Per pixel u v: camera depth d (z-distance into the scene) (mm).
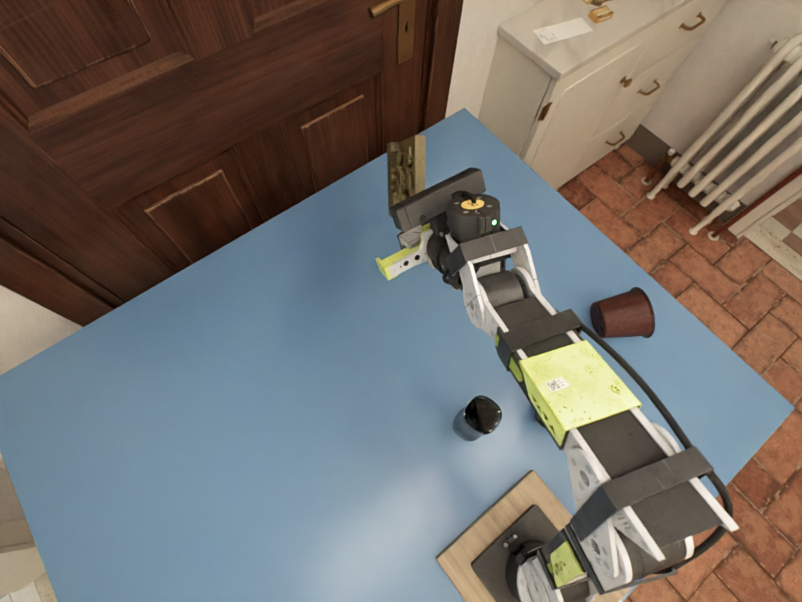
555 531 664
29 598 1281
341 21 812
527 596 572
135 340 806
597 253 906
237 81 771
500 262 523
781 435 1524
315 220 923
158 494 702
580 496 336
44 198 712
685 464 295
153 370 784
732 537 1391
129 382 774
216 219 1008
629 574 309
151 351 798
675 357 817
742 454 748
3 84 575
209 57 708
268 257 884
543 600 517
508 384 789
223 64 731
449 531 690
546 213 944
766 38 1416
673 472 293
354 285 863
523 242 455
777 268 1800
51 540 672
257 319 829
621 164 2008
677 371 806
